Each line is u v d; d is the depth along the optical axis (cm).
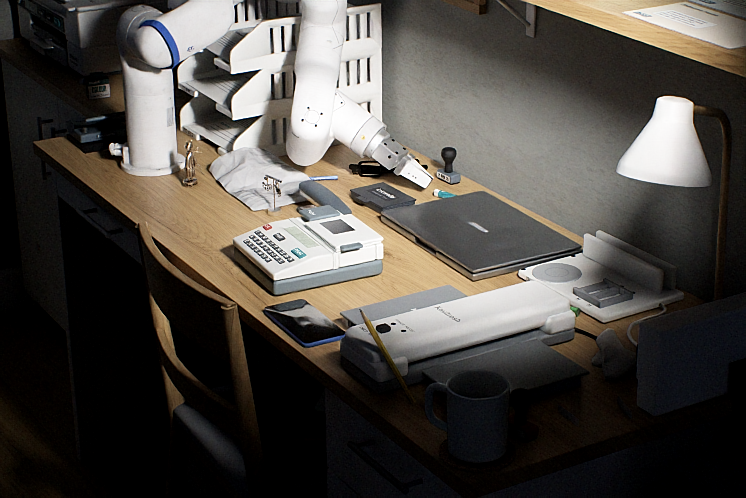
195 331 252.2
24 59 391.2
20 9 401.9
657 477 225.3
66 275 343.6
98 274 347.4
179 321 256.6
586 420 221.1
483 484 207.4
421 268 270.3
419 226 281.8
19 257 433.2
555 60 282.4
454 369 230.5
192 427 279.3
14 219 428.9
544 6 237.2
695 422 224.1
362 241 263.4
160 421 367.5
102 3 370.1
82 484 351.9
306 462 266.4
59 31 382.0
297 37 316.6
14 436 372.0
